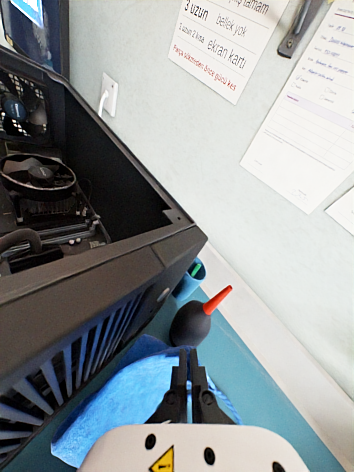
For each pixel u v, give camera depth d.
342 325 0.241
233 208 0.308
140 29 0.349
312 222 0.235
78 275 0.062
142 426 0.068
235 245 0.323
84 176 0.294
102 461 0.057
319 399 0.266
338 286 0.233
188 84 0.308
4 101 0.219
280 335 0.284
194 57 0.288
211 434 0.064
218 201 0.324
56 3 0.324
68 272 0.060
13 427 0.085
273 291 0.295
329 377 0.259
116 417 0.144
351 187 0.202
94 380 0.170
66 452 0.119
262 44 0.224
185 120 0.330
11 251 0.183
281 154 0.239
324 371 0.263
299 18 0.187
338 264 0.227
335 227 0.220
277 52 0.217
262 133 0.248
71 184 0.240
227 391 0.234
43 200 0.215
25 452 0.124
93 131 0.235
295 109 0.218
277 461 0.056
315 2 0.184
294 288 0.271
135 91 0.401
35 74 0.238
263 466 0.054
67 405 0.150
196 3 0.266
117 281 0.068
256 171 0.266
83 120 0.249
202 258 0.359
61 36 0.341
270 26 0.215
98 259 0.070
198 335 0.192
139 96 0.396
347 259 0.220
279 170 0.245
